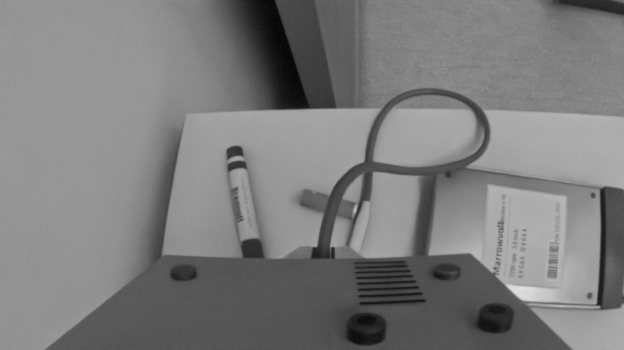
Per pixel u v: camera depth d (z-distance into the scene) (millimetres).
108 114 295
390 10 1536
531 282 259
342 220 331
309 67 529
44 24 209
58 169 236
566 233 267
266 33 760
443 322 57
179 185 367
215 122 387
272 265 89
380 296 69
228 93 570
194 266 87
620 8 1336
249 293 72
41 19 205
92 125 275
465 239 282
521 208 282
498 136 335
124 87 316
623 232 254
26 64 198
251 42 668
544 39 1381
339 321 61
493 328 51
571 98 1269
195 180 366
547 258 263
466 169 302
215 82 521
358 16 1475
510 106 1298
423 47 1444
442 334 54
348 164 348
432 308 63
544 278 258
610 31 1350
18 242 194
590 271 251
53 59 224
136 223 338
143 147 351
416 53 1438
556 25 1399
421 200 326
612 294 238
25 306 192
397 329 57
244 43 632
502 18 1447
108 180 297
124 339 51
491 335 51
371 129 357
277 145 366
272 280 79
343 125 363
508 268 267
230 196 355
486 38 1420
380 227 323
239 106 619
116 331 53
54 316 218
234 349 52
